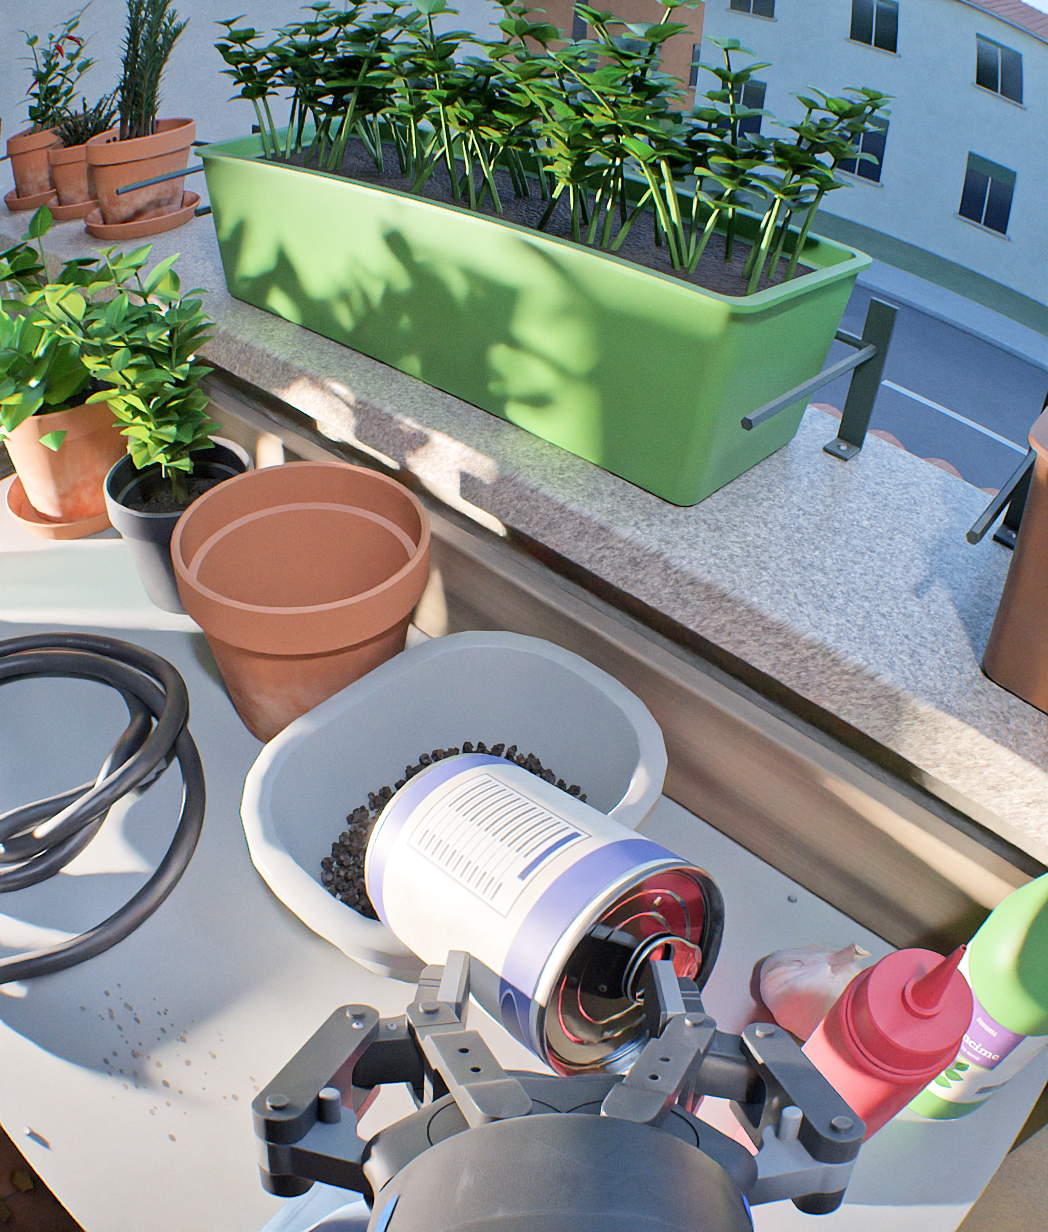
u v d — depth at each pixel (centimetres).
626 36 42.3
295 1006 46.5
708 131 51.6
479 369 60.6
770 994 45.9
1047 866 45.0
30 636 63.5
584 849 27.9
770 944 51.2
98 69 165.6
